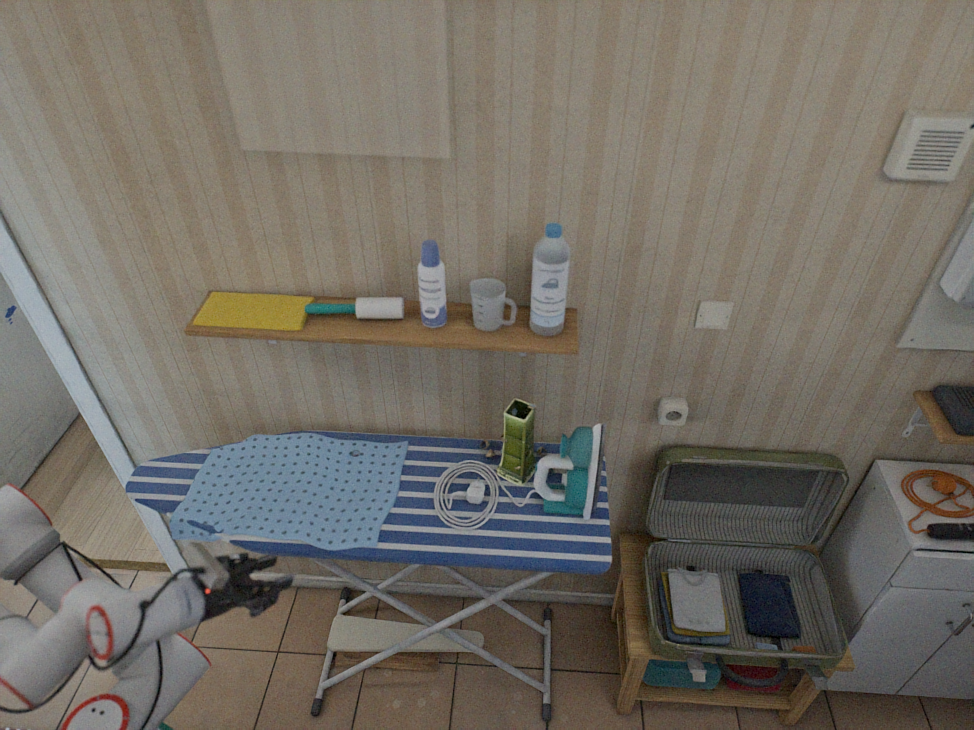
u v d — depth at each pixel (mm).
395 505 1651
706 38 1167
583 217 1408
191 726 2091
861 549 1880
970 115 1206
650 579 1882
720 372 1670
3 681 952
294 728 2092
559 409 1787
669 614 1860
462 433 1870
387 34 1191
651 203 1379
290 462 1744
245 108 1294
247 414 1867
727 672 1718
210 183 1404
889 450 1820
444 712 2136
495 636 2324
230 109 1297
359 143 1328
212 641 2292
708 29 1158
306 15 1178
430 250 1376
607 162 1326
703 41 1171
